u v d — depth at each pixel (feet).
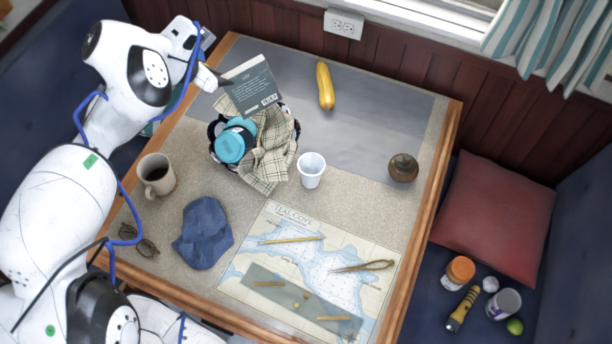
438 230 4.276
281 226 3.628
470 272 3.902
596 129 3.943
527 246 4.039
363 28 4.161
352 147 4.037
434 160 3.980
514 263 4.042
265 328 3.198
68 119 4.822
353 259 3.486
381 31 4.104
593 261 3.438
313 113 4.235
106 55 2.132
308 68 4.544
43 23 4.263
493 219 4.157
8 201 4.294
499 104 4.257
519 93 4.034
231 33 4.820
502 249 4.057
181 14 5.020
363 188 3.822
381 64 4.483
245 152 3.583
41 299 1.394
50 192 1.476
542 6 2.927
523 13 3.067
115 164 4.930
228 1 4.570
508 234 4.085
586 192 4.008
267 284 3.357
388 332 3.091
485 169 4.495
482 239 4.111
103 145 2.253
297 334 3.178
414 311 4.108
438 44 3.955
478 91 4.244
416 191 3.811
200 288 3.347
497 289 4.089
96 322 1.361
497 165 4.603
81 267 1.523
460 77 4.191
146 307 2.414
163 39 2.447
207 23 4.986
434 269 4.313
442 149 3.930
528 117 4.226
